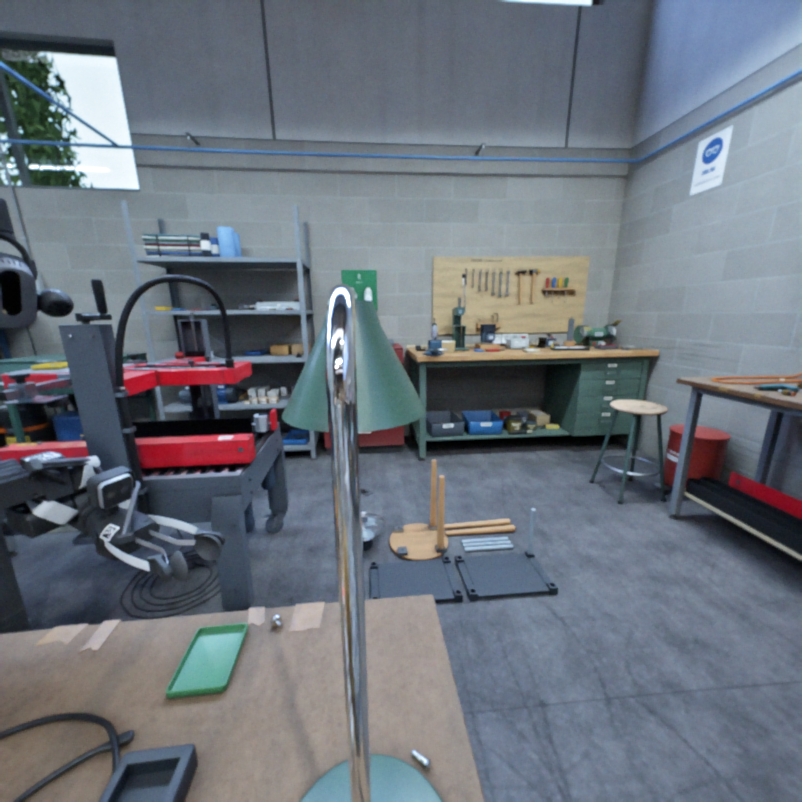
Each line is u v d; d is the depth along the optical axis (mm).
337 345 164
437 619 590
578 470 2885
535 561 1811
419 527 2106
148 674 510
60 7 2700
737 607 1565
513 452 3263
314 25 2857
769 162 2206
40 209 2976
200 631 568
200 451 1381
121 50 2786
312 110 2985
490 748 1069
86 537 1336
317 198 3138
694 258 2693
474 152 3169
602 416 3148
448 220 3279
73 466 551
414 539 1996
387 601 628
